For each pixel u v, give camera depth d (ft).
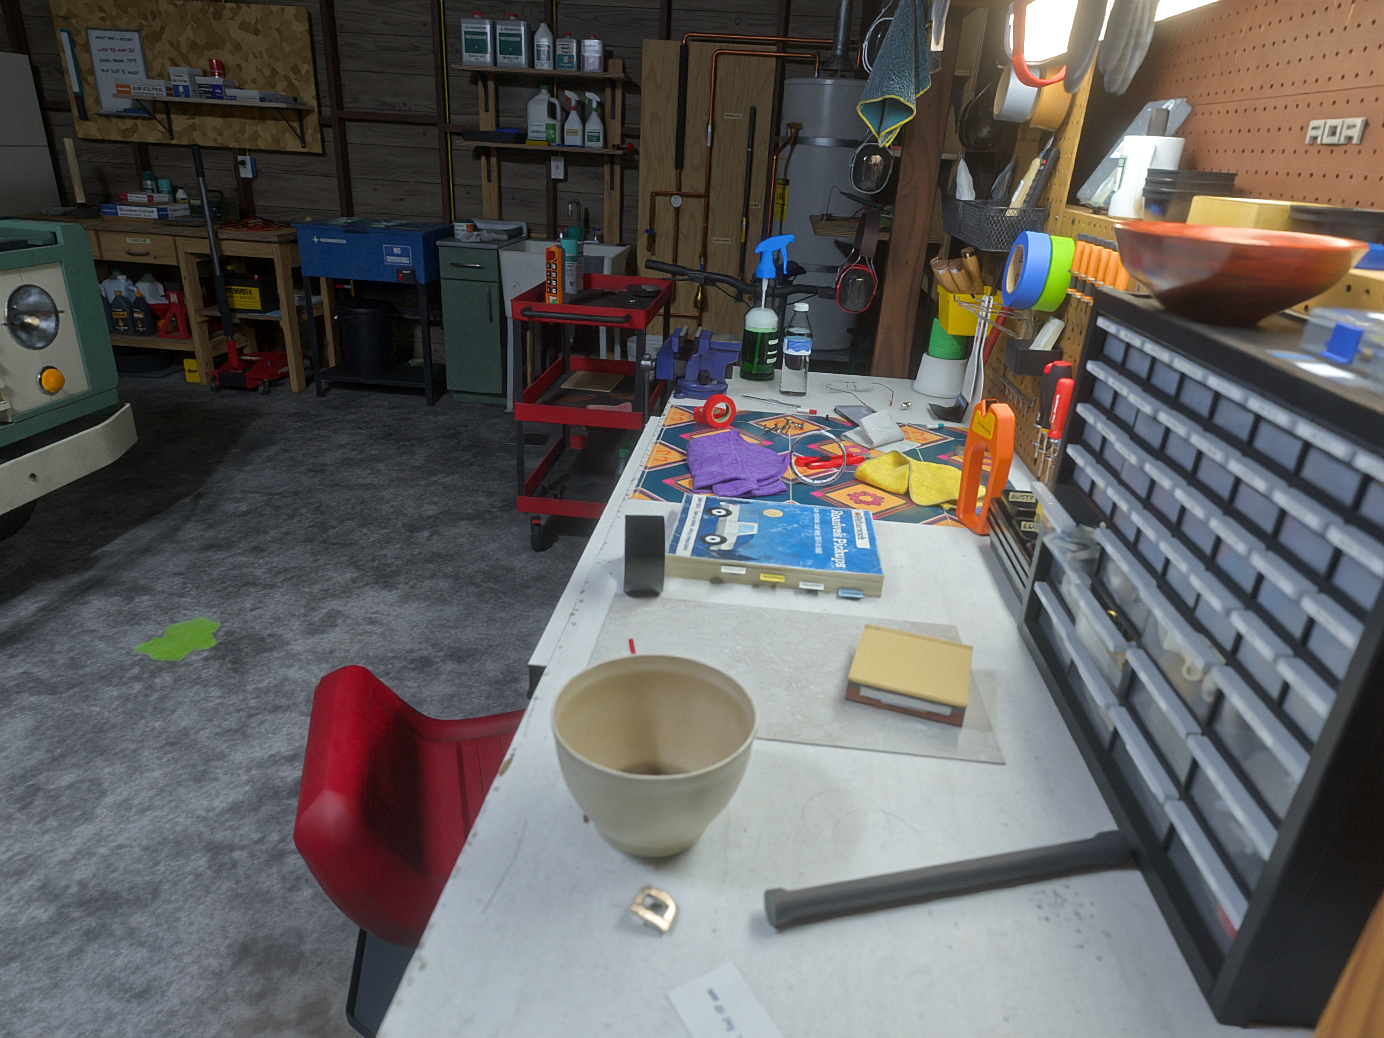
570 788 2.113
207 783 6.478
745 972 1.906
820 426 5.708
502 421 14.975
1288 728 1.762
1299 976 1.796
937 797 2.462
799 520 4.001
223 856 5.848
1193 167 4.227
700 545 3.691
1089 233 4.476
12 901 5.427
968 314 5.964
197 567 9.555
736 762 2.056
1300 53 3.421
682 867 2.173
